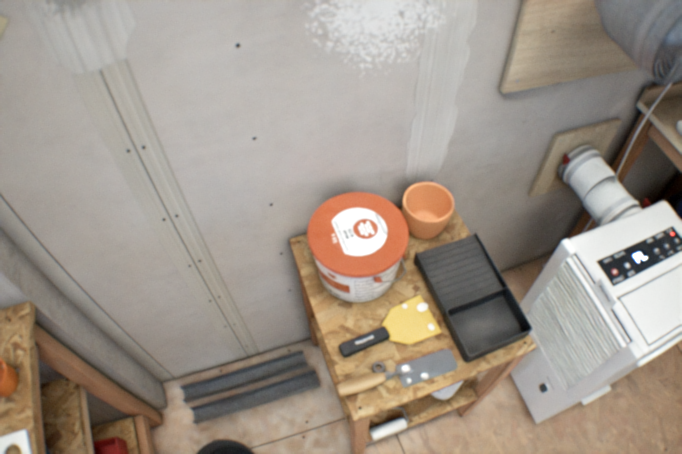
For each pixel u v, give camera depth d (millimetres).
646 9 516
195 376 1561
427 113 940
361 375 914
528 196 1386
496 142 1105
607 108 1155
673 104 1155
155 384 1448
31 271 837
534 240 1681
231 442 1262
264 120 809
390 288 1032
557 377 1193
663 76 599
